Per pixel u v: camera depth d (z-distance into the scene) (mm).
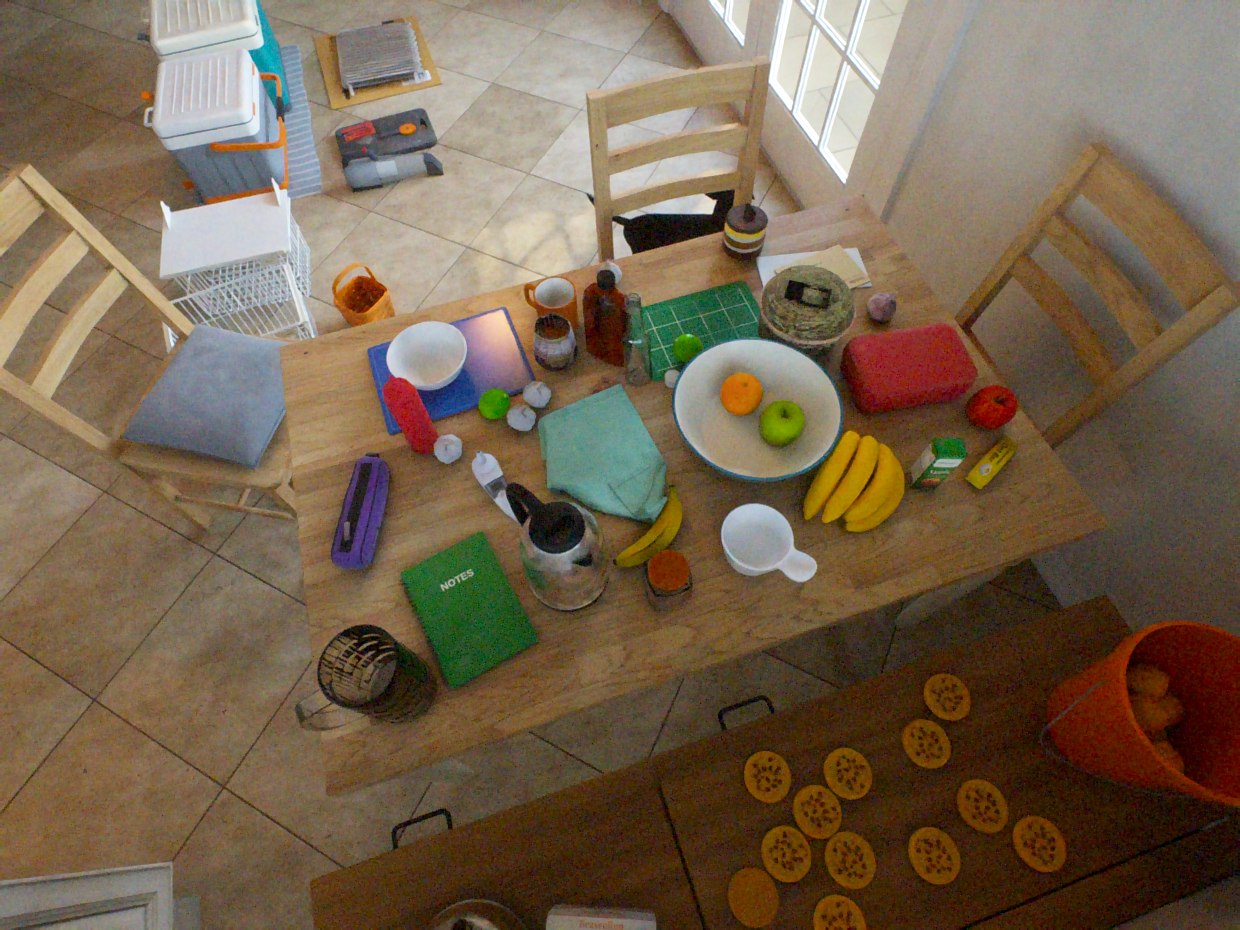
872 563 1070
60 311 2390
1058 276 1513
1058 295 1391
